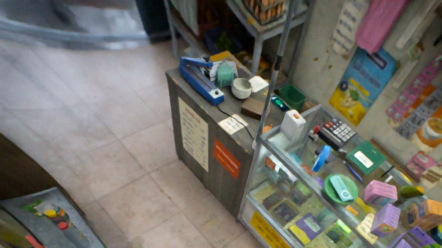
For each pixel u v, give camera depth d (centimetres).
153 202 195.1
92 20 255.3
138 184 198.7
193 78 141.6
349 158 123.1
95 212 182.5
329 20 196.6
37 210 132.5
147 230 185.1
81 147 201.6
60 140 200.3
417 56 172.9
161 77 251.8
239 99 149.9
